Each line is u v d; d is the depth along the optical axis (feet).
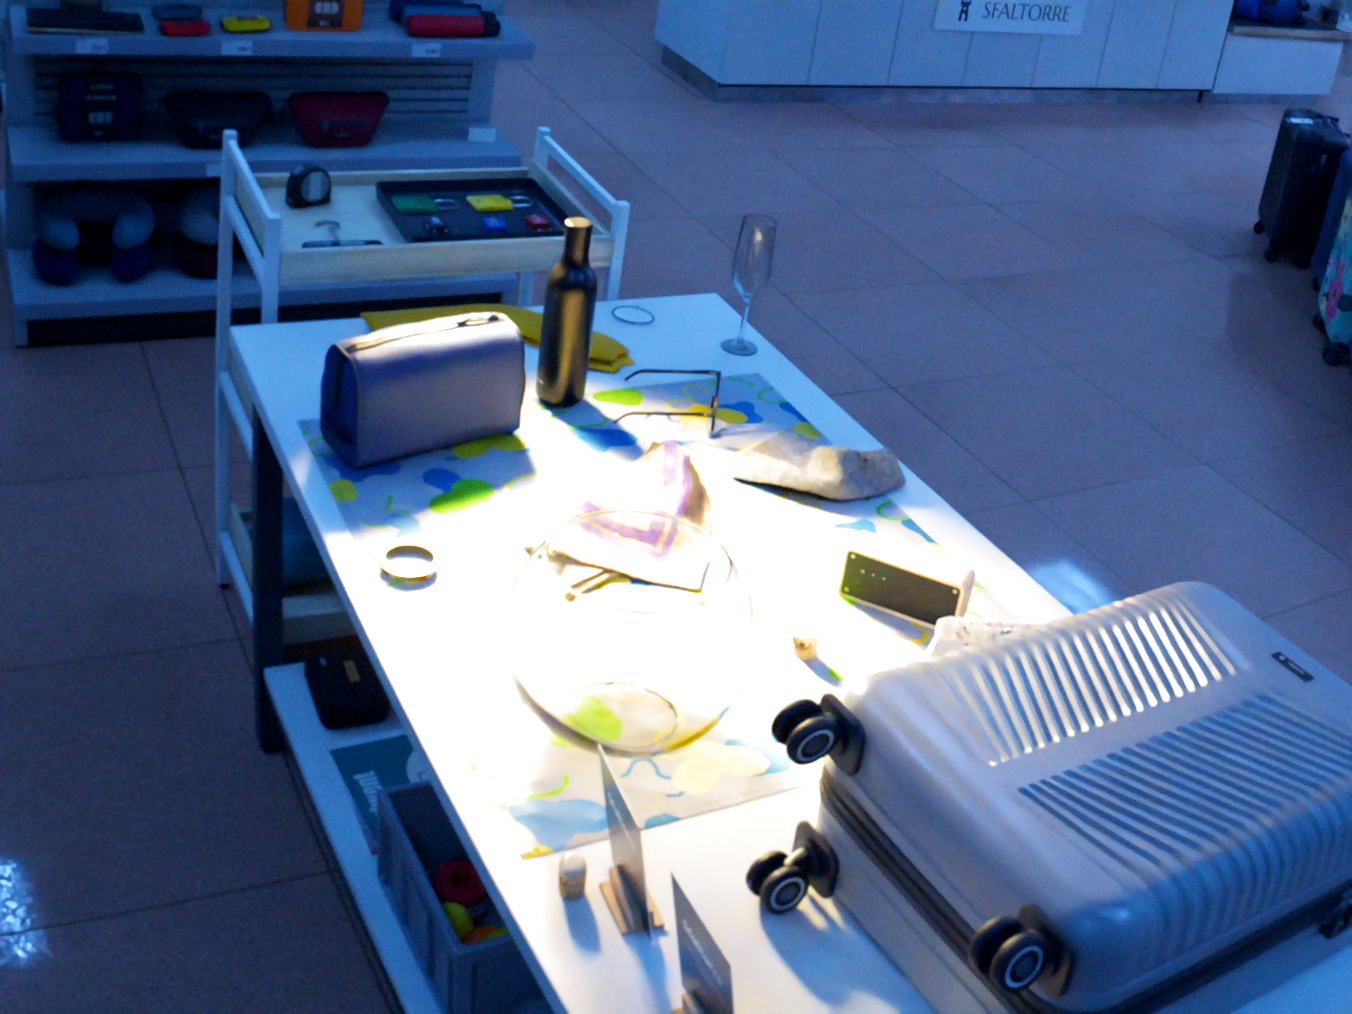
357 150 11.816
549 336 6.619
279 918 6.292
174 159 10.778
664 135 18.485
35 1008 5.377
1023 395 13.661
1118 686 4.389
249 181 7.215
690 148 18.228
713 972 3.504
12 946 5.631
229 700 7.586
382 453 5.873
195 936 6.037
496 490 5.979
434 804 6.029
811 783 4.757
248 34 10.896
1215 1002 3.907
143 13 10.823
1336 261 16.280
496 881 4.019
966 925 3.700
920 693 4.174
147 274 11.108
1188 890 3.623
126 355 10.677
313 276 7.022
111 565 8.356
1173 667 4.559
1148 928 3.512
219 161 10.967
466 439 6.198
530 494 6.013
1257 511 12.420
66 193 10.710
